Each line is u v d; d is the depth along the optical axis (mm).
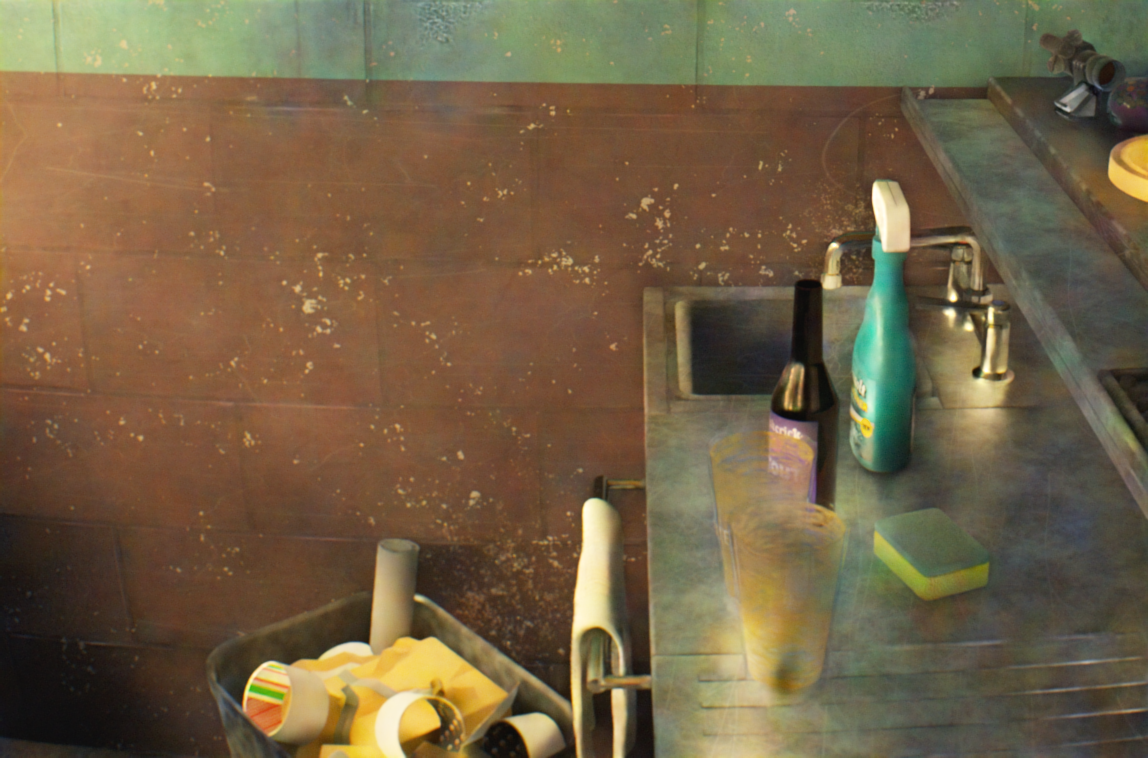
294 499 1962
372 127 1884
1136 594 1282
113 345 1883
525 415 1988
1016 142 1770
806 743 1061
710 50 1932
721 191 1969
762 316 1923
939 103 1925
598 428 2006
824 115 1970
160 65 1827
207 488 1940
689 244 1976
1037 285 1335
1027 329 1861
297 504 1964
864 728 1081
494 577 2027
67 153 1827
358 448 1962
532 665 2062
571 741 1472
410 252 1922
